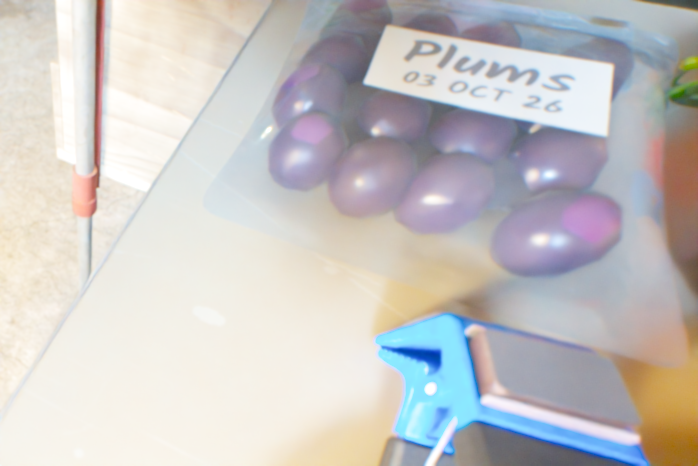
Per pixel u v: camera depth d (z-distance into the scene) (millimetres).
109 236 1315
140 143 616
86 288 199
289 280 198
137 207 220
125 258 205
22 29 1794
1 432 169
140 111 576
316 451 164
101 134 637
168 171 229
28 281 1249
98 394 175
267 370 179
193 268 201
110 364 181
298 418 170
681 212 209
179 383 177
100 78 563
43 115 1561
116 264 203
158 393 175
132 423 170
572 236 167
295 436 167
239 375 178
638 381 174
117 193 1391
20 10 1854
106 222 1339
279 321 189
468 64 196
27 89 1626
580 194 169
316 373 178
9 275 1259
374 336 185
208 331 187
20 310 1207
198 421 170
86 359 182
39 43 1751
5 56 1717
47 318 1195
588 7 279
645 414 169
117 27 507
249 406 172
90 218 753
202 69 496
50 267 1269
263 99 253
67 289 1235
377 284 196
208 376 178
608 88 186
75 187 690
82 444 167
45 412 173
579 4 281
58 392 176
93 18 487
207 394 175
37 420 171
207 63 489
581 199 168
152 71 526
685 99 238
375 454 163
